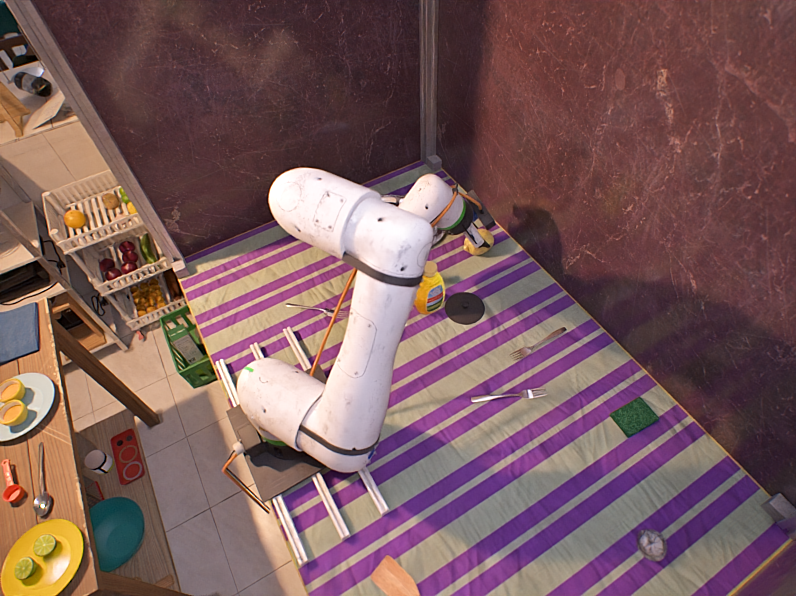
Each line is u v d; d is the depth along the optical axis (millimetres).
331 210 765
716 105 800
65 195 2060
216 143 1332
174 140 1267
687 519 1041
